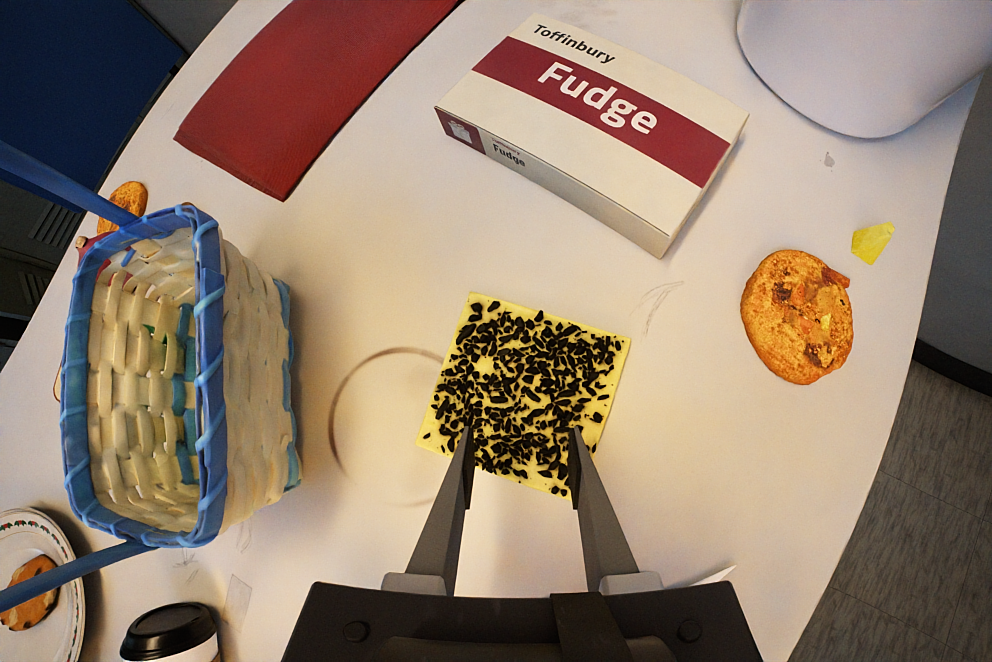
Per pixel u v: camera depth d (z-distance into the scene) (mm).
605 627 83
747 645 82
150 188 385
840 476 232
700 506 246
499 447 264
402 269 309
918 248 249
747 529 237
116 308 253
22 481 341
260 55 389
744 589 228
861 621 756
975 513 761
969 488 773
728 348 263
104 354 243
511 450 263
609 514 157
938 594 741
